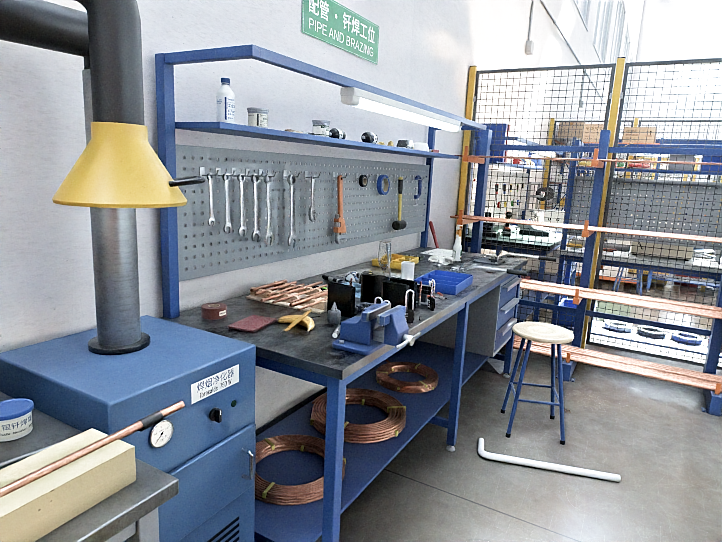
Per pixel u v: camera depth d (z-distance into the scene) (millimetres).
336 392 1394
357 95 1840
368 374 2959
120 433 892
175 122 1609
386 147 2461
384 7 2765
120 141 939
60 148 1373
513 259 3279
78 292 1474
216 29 1780
